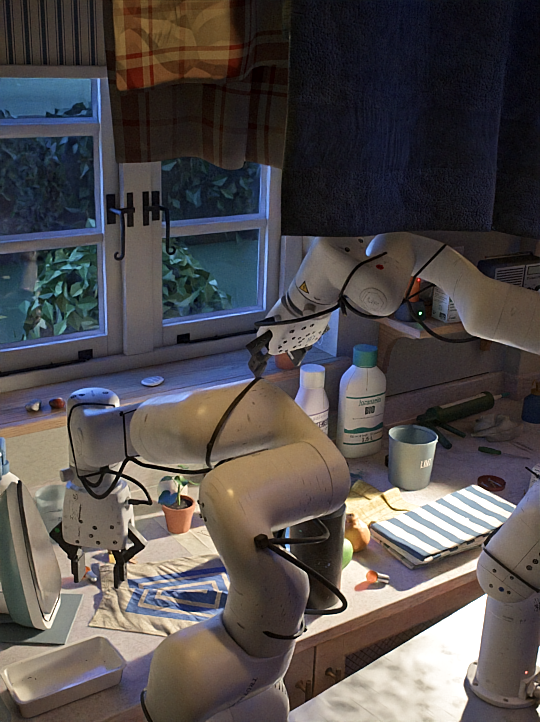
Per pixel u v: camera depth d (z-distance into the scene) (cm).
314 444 97.2
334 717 143.8
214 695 93.0
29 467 195.4
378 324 241.1
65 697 141.6
